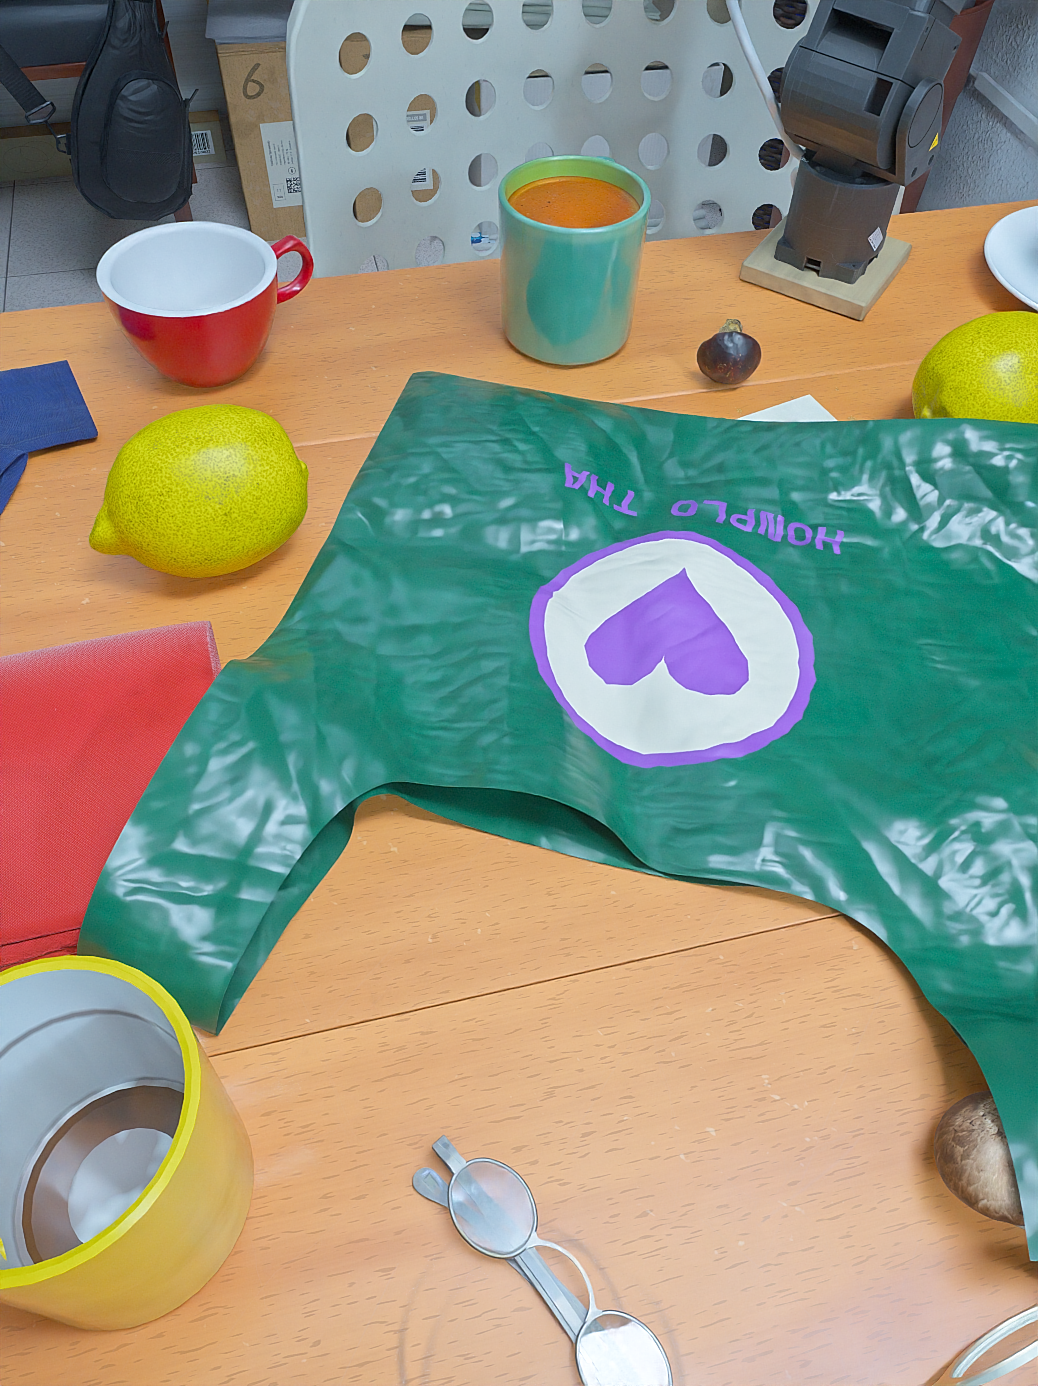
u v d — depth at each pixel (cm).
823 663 48.5
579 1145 36.1
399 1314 33.0
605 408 58.9
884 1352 32.7
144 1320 31.9
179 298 61.2
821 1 56.0
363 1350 32.4
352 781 41.1
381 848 42.7
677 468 56.6
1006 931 40.5
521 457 55.2
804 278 66.1
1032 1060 34.9
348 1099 36.8
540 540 52.7
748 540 52.8
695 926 41.1
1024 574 52.0
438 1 75.0
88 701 45.1
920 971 39.2
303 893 41.2
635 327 64.8
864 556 52.8
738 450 57.1
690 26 80.9
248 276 60.3
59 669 45.5
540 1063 37.7
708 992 39.5
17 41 157.9
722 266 69.1
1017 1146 32.7
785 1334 32.9
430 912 41.1
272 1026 38.3
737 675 47.5
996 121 167.4
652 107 84.3
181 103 157.6
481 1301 33.2
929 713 46.8
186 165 164.2
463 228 85.6
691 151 86.5
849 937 40.9
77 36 159.5
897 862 41.7
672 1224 34.7
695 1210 35.0
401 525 53.3
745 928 41.1
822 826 42.3
